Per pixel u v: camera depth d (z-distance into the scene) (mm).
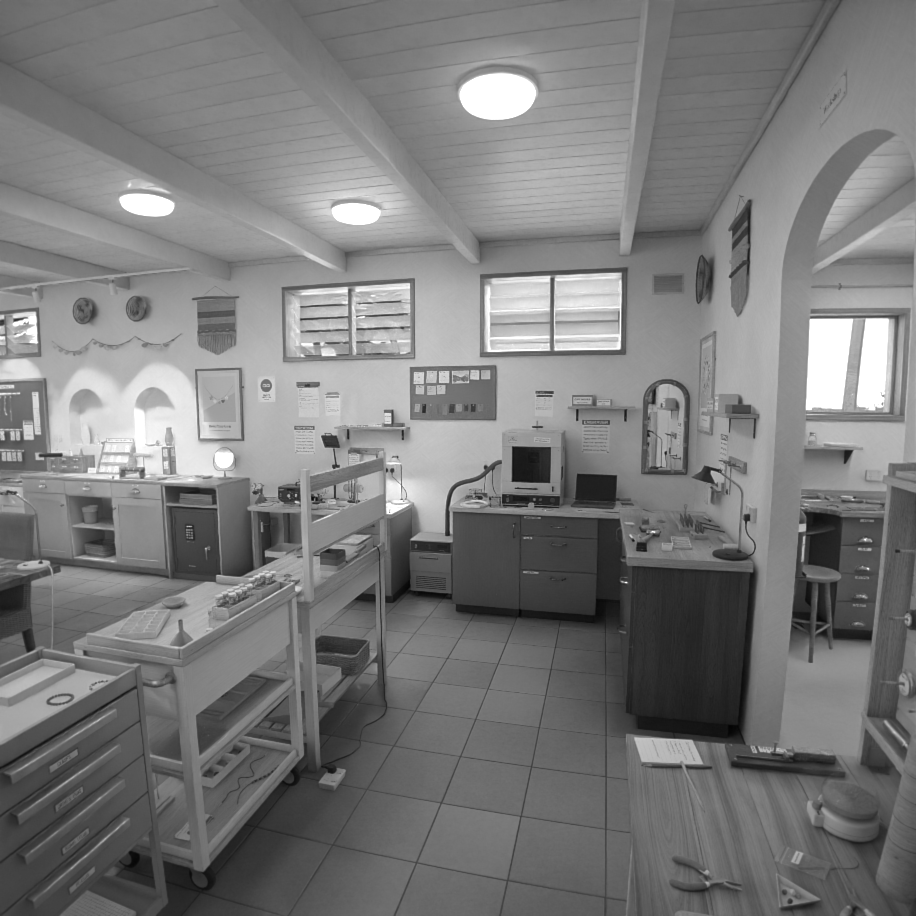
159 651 1697
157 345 5529
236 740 1942
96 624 4114
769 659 2500
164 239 4442
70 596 4706
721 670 2672
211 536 5095
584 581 4132
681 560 2649
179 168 2945
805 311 2323
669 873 1014
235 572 5260
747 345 2897
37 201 3357
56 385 5937
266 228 3765
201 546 5134
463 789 2371
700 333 4327
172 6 1755
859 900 925
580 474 4495
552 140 2801
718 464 3574
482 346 4752
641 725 2805
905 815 915
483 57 2095
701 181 3292
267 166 3093
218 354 5375
